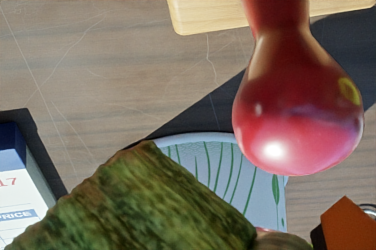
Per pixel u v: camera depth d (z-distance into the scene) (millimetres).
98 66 293
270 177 345
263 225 331
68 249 76
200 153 333
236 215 83
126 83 304
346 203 80
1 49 281
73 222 75
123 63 293
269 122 207
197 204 80
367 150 362
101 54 288
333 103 206
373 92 324
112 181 77
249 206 330
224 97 317
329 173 377
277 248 81
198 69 300
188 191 81
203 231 77
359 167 375
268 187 341
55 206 77
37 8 265
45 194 356
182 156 333
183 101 317
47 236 76
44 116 317
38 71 293
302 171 212
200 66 299
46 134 328
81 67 293
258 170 340
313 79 207
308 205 403
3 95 303
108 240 75
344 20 284
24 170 328
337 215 80
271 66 212
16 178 333
